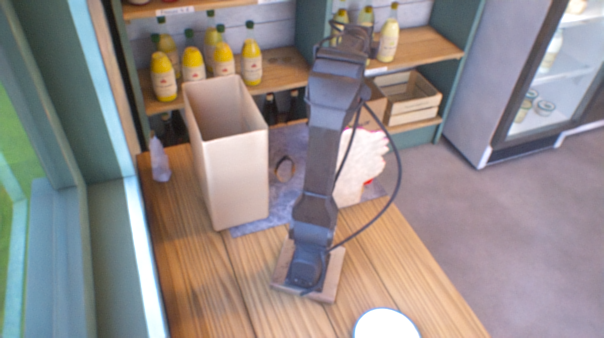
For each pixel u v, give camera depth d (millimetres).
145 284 599
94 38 578
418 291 906
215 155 848
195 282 900
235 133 1101
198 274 914
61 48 571
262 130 849
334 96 686
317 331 835
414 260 961
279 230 1006
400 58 2163
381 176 2440
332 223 798
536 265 2050
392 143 795
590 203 2355
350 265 945
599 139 2763
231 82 1000
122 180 739
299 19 2077
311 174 747
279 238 990
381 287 909
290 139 1238
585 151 2671
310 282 862
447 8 2278
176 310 854
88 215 682
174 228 998
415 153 2593
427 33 2369
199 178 1066
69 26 557
